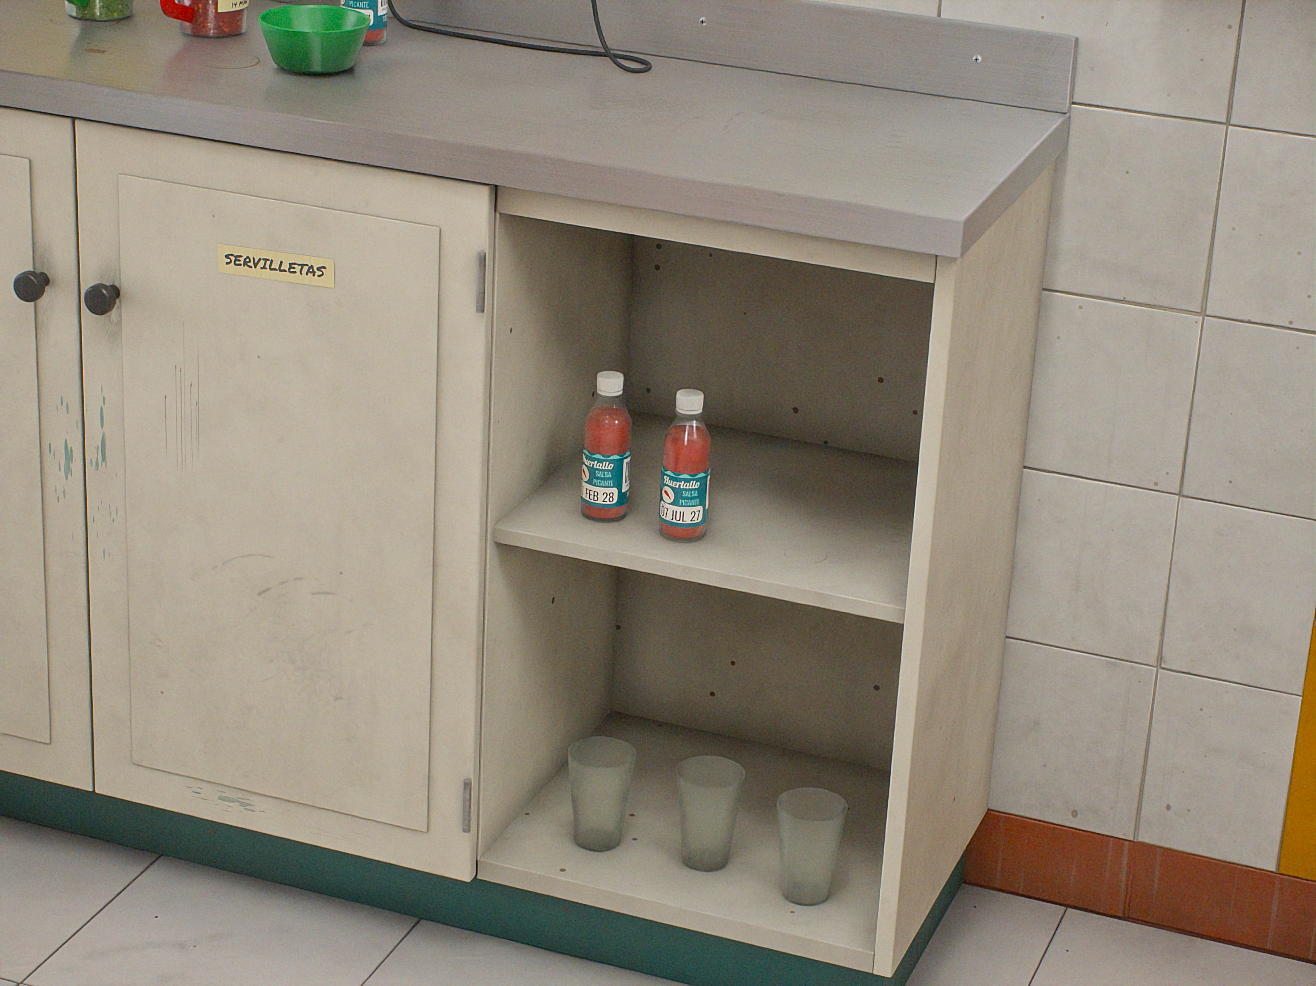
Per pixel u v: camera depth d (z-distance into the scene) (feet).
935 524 9.124
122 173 9.630
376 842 10.222
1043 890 10.884
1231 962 10.563
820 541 9.733
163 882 10.712
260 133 9.352
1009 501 10.174
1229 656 10.287
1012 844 10.862
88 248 9.782
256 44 10.090
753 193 8.812
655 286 10.560
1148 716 10.481
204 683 10.238
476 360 9.398
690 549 9.620
